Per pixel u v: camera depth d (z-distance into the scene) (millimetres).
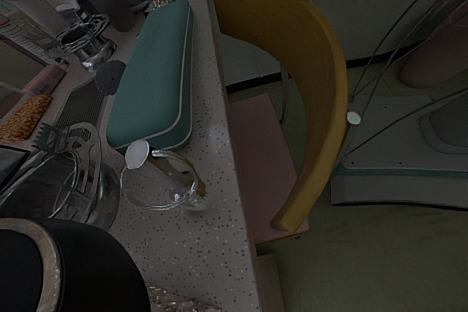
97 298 51
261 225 429
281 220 101
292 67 291
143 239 175
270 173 475
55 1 580
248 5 289
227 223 165
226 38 881
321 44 171
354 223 749
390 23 866
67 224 65
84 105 319
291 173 463
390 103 772
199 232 167
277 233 413
